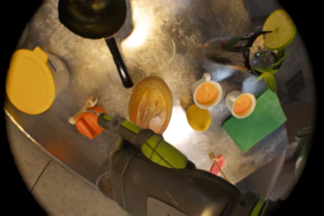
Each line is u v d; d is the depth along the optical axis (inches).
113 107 13.25
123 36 10.94
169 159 4.01
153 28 10.95
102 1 9.64
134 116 10.73
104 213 11.72
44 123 11.18
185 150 16.33
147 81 10.92
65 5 7.30
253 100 12.42
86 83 12.08
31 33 9.76
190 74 12.78
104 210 11.94
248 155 18.07
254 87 14.03
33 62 8.06
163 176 3.67
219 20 11.16
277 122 15.93
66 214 8.82
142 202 3.80
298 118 34.74
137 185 3.79
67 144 12.10
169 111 10.89
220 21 11.20
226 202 3.01
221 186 3.35
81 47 10.87
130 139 5.03
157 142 4.48
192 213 3.02
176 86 13.10
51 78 8.60
